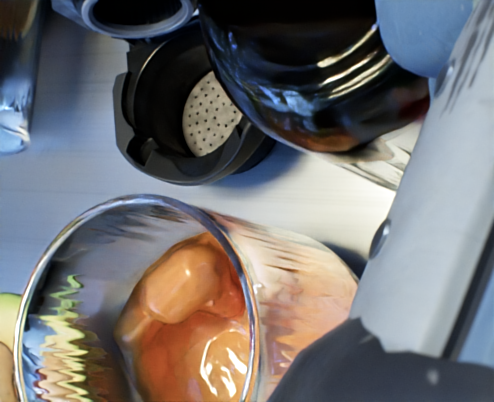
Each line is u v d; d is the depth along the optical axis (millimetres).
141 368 299
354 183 322
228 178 348
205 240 293
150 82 338
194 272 280
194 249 285
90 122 387
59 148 393
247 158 314
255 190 341
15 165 404
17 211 398
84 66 394
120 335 294
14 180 402
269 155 341
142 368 300
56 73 401
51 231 387
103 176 378
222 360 311
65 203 386
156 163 325
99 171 380
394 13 86
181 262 282
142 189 367
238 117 342
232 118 343
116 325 295
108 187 376
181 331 312
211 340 314
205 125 349
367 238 316
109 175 377
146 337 296
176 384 311
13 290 391
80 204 382
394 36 88
